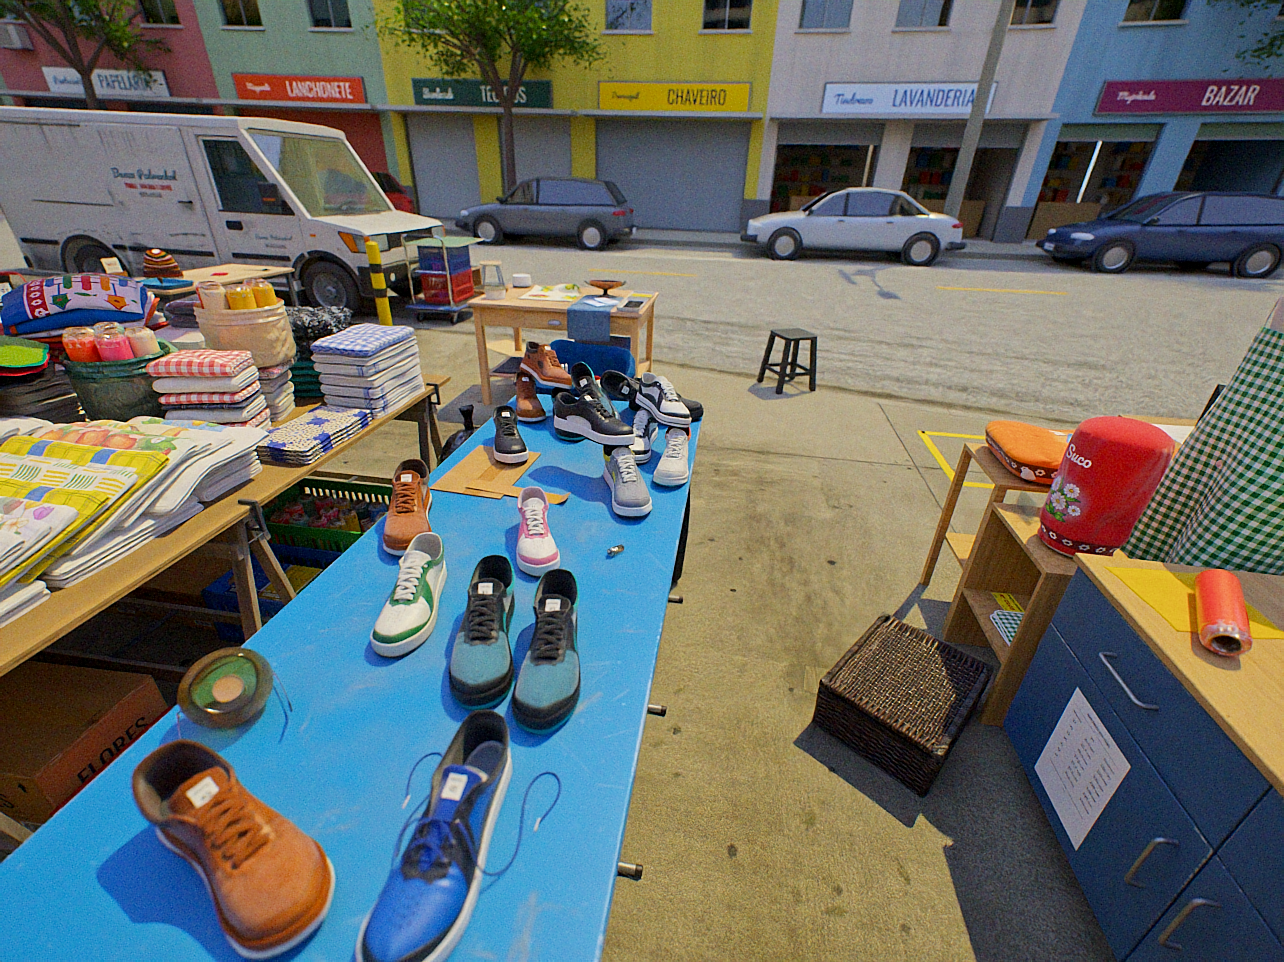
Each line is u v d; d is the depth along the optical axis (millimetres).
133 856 731
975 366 5463
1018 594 2012
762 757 1700
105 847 740
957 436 3924
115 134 5752
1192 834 1042
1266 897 909
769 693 1911
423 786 817
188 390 1682
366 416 1983
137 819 771
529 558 1229
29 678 1586
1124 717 1222
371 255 5340
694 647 2087
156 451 1386
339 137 6899
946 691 1723
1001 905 1379
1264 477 1362
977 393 4753
